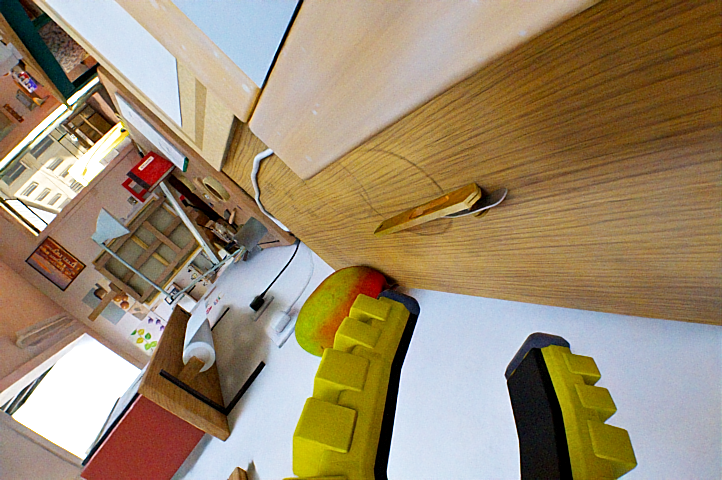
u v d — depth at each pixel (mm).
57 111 3728
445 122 150
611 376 182
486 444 213
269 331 723
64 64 2697
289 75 53
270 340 678
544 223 162
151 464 484
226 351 873
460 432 234
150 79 299
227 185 982
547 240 170
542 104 113
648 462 138
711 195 95
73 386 3512
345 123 55
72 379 3512
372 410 67
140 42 243
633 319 194
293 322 627
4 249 3424
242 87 66
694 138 86
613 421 165
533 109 117
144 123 937
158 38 69
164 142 975
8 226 3450
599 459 61
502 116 128
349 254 415
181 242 2786
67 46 2534
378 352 80
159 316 4273
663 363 163
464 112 139
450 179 181
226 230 1395
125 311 4059
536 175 141
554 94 107
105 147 4989
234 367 729
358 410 66
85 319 3845
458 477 210
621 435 65
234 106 75
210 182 987
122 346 4040
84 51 2806
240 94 69
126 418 472
